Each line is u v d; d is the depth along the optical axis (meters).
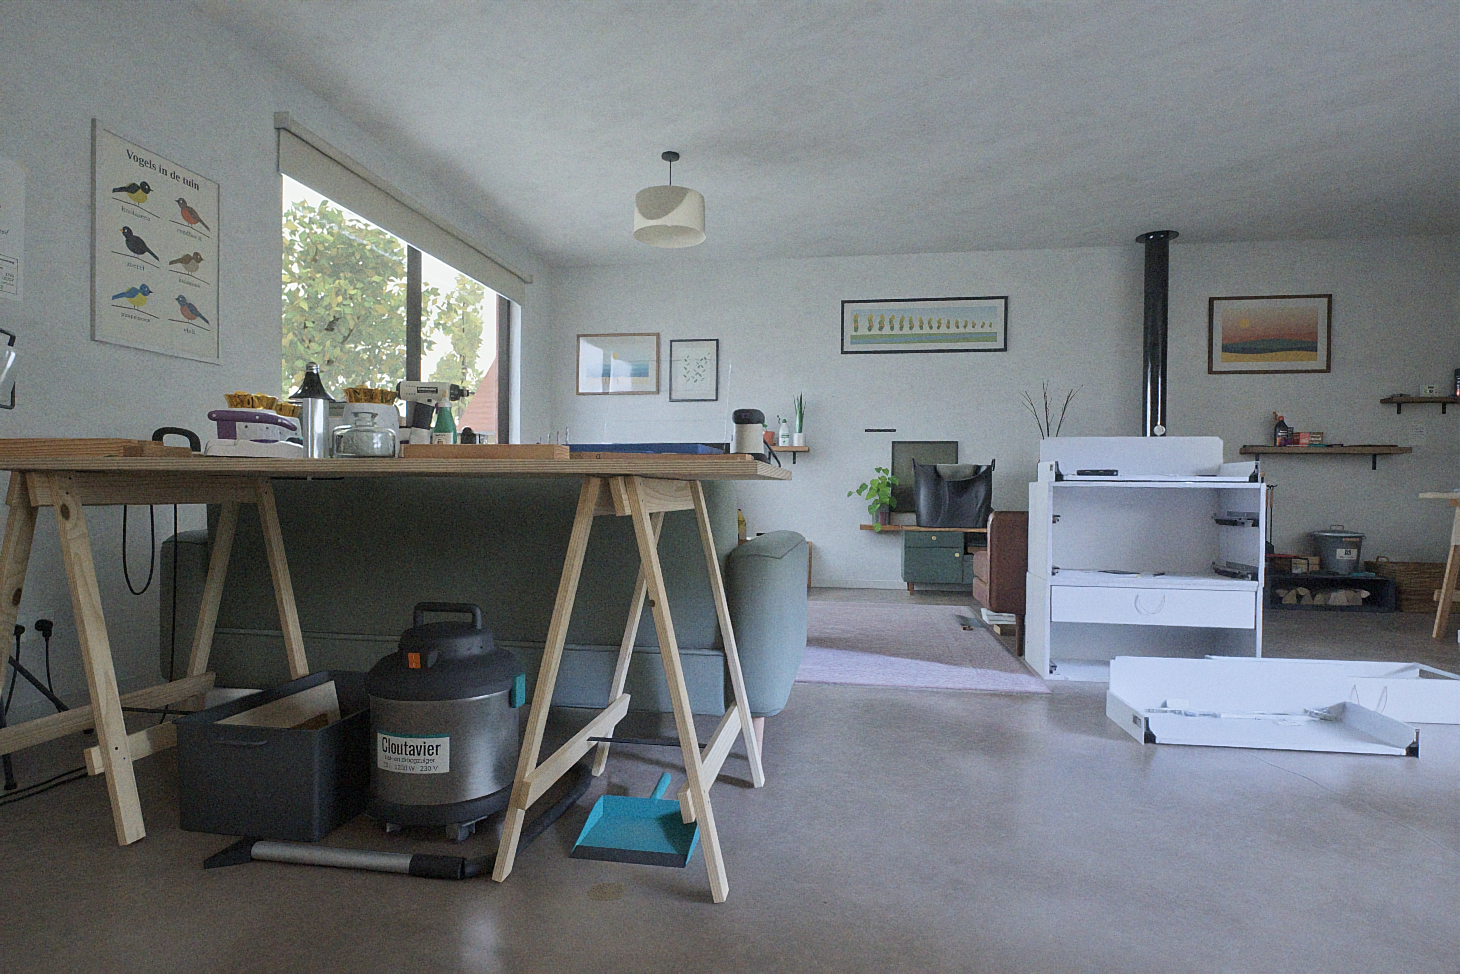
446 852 1.616
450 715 1.615
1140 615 3.132
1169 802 1.922
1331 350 5.642
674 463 1.375
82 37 2.606
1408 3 2.952
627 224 5.505
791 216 5.309
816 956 1.268
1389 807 1.906
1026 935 1.335
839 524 6.207
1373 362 5.599
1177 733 2.402
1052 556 3.517
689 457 1.391
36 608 2.483
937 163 4.430
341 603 2.326
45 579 2.509
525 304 6.068
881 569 6.158
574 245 5.992
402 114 3.919
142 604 2.851
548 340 6.523
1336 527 5.645
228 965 1.227
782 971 1.228
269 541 2.183
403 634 1.707
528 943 1.296
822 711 2.686
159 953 1.257
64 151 2.552
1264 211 5.118
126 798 1.632
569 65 3.449
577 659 2.200
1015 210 5.150
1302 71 3.431
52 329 2.521
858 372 6.175
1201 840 1.712
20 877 1.494
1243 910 1.424
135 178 2.788
